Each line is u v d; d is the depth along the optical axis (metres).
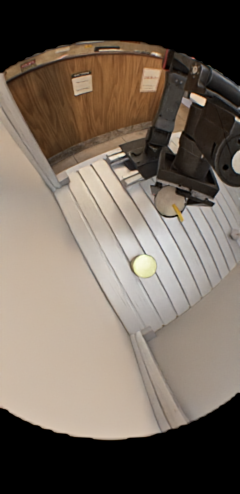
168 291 0.445
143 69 0.538
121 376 0.136
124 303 0.438
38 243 0.157
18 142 0.230
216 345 0.208
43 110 0.672
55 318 0.104
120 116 1.071
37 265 0.127
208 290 0.445
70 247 0.330
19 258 0.102
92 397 0.062
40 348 0.064
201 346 0.239
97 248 0.464
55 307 0.116
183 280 0.451
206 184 0.165
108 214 0.482
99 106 0.867
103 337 0.184
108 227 0.487
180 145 0.151
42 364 0.055
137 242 0.481
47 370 0.055
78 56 0.298
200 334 0.282
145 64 0.474
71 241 0.384
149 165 0.465
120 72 0.554
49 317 0.097
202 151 0.105
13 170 0.166
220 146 0.070
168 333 0.373
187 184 0.179
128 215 0.483
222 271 0.457
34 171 0.319
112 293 0.443
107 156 0.479
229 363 0.133
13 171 0.165
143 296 0.442
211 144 0.081
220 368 0.138
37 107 0.620
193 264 0.460
